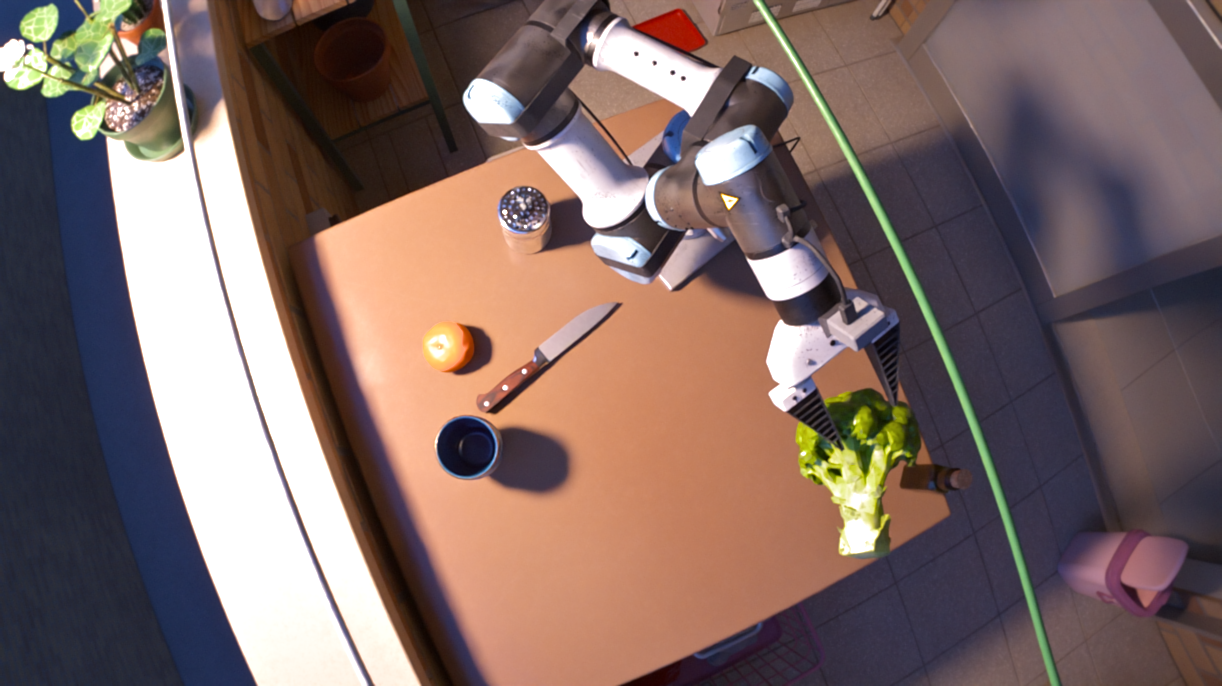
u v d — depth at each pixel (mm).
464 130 1970
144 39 714
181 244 858
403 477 929
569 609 903
